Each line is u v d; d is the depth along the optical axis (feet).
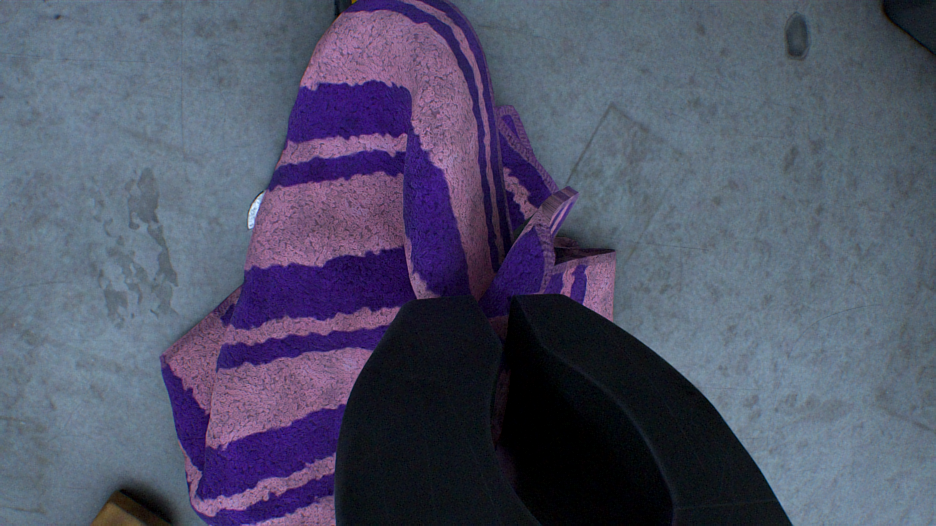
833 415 0.950
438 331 0.415
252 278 0.662
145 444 0.774
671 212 0.853
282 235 0.654
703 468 0.304
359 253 0.669
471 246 0.570
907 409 0.980
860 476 0.980
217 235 0.757
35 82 0.695
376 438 0.312
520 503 0.282
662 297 0.868
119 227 0.735
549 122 0.808
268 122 0.750
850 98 0.882
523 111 0.801
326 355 0.695
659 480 0.304
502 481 0.292
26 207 0.712
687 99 0.836
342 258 0.665
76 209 0.723
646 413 0.338
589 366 0.379
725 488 0.293
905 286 0.944
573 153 0.819
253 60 0.737
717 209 0.865
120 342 0.753
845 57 0.872
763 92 0.855
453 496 0.283
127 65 0.712
